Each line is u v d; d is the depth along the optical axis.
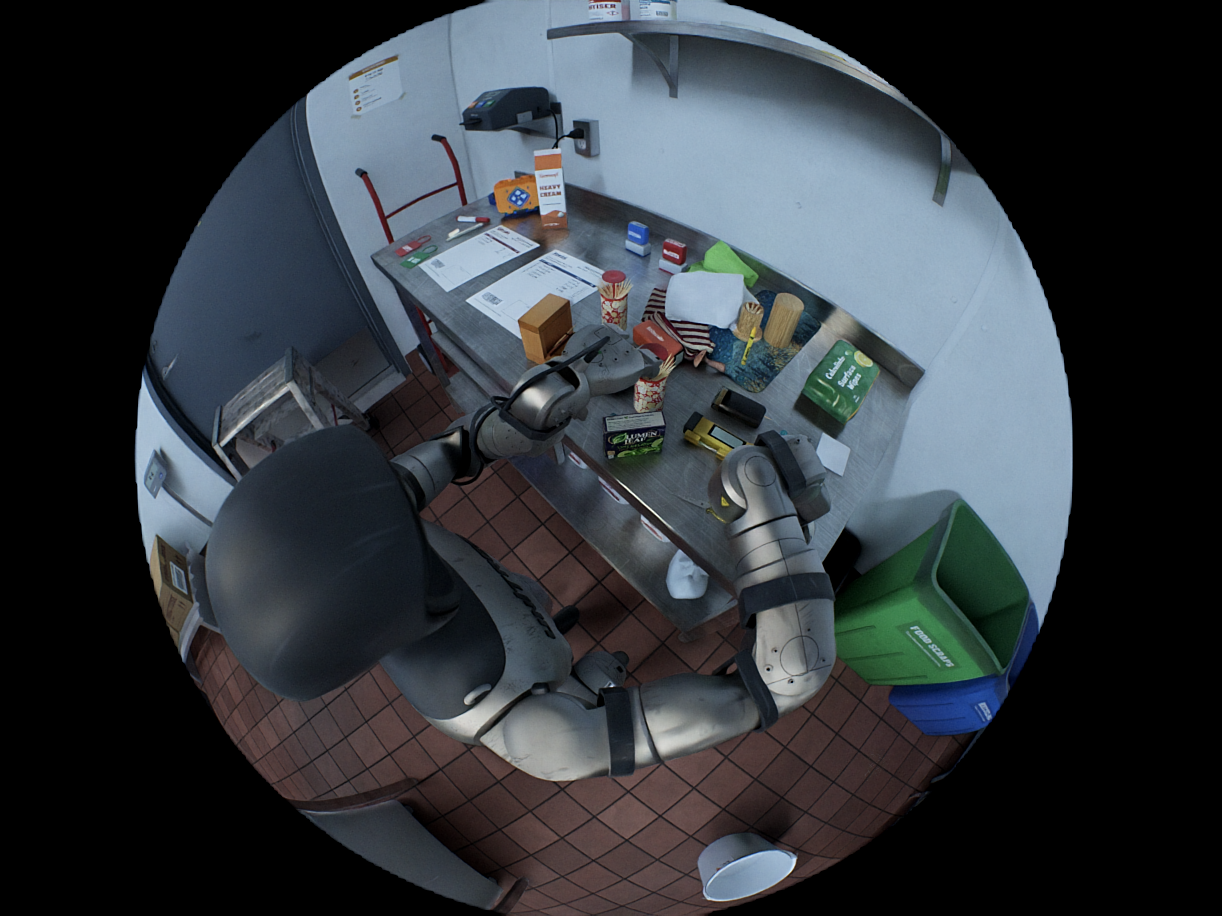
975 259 0.384
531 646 0.281
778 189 0.641
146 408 0.632
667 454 0.602
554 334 0.670
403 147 1.082
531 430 0.382
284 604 0.100
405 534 0.136
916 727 0.933
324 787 0.844
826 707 1.076
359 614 0.119
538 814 0.929
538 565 1.418
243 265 0.928
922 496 0.814
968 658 0.553
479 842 0.836
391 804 0.788
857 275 0.641
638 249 0.876
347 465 0.136
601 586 1.373
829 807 0.830
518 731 0.225
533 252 0.918
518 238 0.964
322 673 0.113
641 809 0.939
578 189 1.032
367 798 0.645
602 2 0.314
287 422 1.572
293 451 0.131
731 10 0.278
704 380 0.676
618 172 0.915
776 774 0.964
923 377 0.646
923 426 0.713
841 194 0.542
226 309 0.970
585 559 1.426
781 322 0.663
